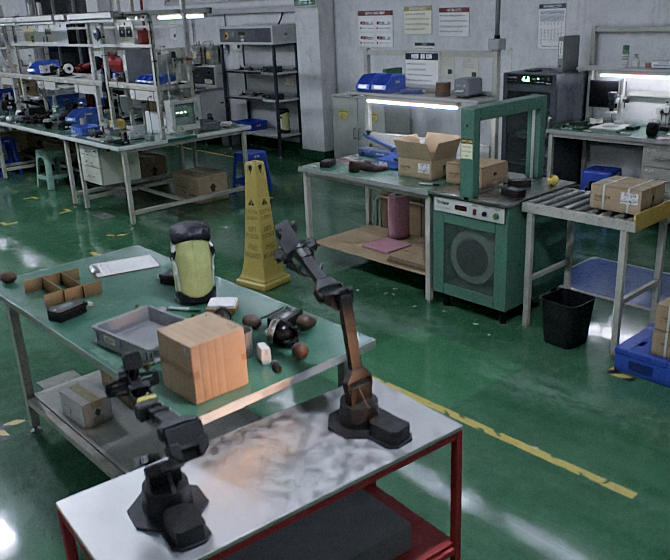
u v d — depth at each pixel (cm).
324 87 968.1
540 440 349.9
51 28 845.8
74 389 350.2
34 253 666.2
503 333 463.4
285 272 567.6
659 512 297.9
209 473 220.9
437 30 839.0
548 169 700.4
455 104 515.2
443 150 507.6
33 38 889.5
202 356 233.8
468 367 422.6
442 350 444.6
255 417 308.3
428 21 844.5
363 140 905.5
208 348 234.7
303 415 249.9
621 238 406.6
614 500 306.2
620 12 681.9
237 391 244.2
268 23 1052.4
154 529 196.6
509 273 460.2
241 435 239.8
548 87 691.2
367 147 602.2
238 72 1060.1
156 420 188.6
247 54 1097.7
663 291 515.2
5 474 343.1
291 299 533.4
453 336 462.5
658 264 443.1
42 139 1156.0
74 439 332.0
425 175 512.5
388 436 228.8
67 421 346.7
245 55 1101.9
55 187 923.5
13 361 456.7
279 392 404.9
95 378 386.7
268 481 215.8
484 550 281.8
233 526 197.7
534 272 479.4
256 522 198.8
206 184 806.2
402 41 880.6
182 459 173.3
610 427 357.8
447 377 412.5
